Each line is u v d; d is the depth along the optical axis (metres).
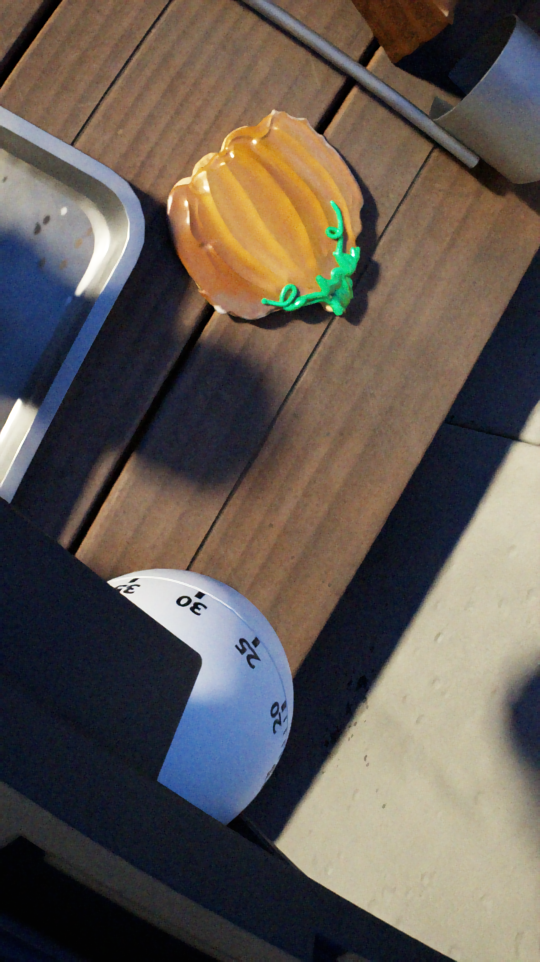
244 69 0.339
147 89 0.328
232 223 0.340
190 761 0.121
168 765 0.119
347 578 0.403
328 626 0.583
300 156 0.345
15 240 0.321
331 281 0.359
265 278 0.350
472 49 0.361
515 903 0.305
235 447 0.372
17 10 0.303
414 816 0.392
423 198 0.378
